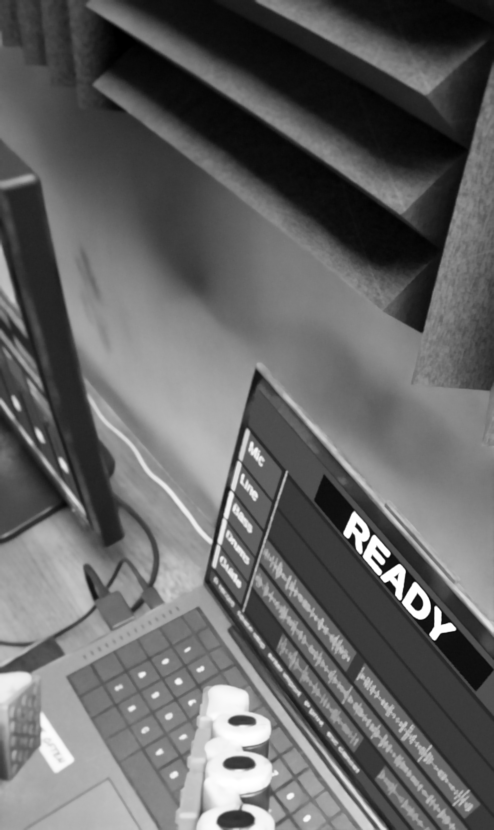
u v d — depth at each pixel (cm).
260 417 38.9
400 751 40.4
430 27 22.6
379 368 40.3
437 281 26.9
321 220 31.5
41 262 31.8
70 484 48.1
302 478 38.0
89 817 39.9
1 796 38.9
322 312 41.1
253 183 32.6
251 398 38.9
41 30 39.4
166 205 46.9
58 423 41.2
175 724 44.9
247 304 46.6
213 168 33.3
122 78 35.9
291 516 40.0
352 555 37.2
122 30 34.5
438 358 30.6
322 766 46.4
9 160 28.5
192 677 47.2
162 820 41.2
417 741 38.9
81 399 40.5
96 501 48.2
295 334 44.5
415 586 34.5
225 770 13.9
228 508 44.7
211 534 70.0
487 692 33.6
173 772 43.1
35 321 34.1
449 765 37.7
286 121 28.0
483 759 35.5
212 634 49.4
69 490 49.7
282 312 44.1
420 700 37.4
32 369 38.8
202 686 47.0
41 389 39.6
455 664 34.4
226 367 53.9
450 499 42.6
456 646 33.9
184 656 47.8
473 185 23.5
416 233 30.4
